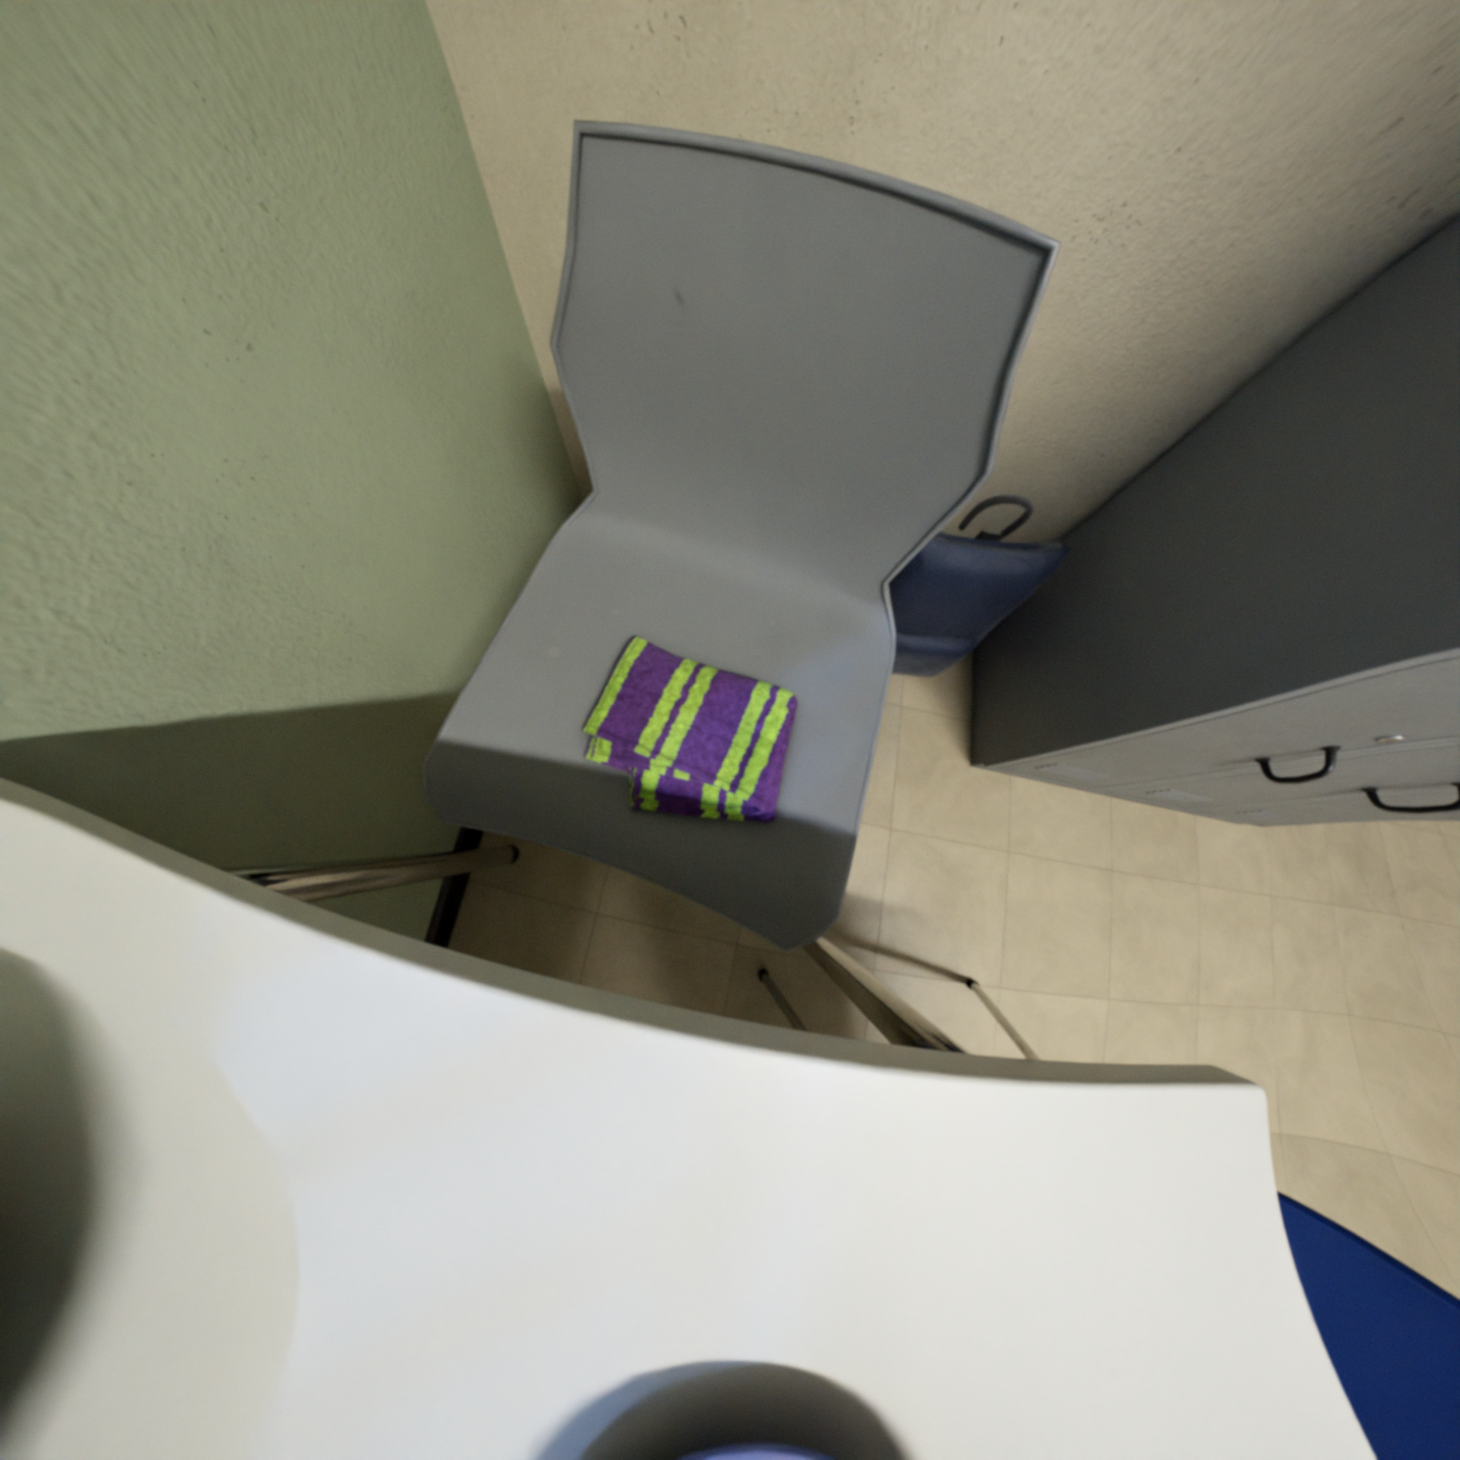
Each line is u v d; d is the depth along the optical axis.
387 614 0.496
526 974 0.162
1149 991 0.806
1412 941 0.856
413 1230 0.117
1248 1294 0.120
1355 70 0.254
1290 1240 0.252
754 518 0.474
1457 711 0.308
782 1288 0.119
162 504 0.246
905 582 0.692
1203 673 0.460
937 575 0.666
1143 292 0.393
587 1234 0.122
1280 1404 0.113
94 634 0.223
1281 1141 0.708
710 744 0.429
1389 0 0.240
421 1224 0.118
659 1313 0.114
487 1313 0.110
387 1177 0.122
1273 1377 0.114
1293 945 0.842
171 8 0.192
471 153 0.396
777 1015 0.771
